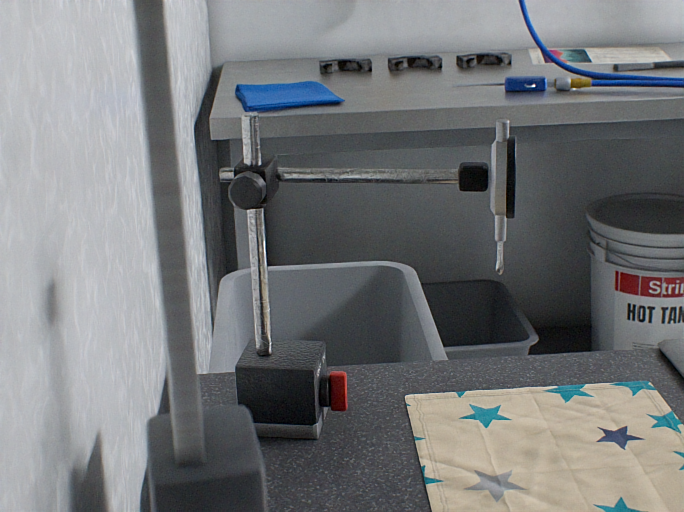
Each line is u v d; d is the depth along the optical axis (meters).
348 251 2.638
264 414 0.752
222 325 1.354
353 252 2.640
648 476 0.692
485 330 2.582
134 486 1.026
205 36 2.310
